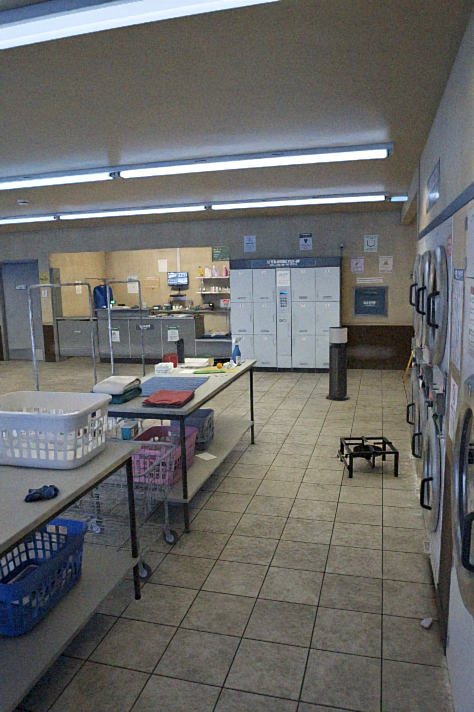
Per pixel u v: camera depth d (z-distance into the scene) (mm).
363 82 2686
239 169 4937
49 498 2050
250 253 9407
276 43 2199
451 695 2076
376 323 9002
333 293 8640
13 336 11104
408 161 4711
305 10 1914
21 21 1830
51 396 2713
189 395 3570
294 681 2189
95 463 2430
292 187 6075
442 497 2626
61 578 2376
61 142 3732
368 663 2278
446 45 2232
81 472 2320
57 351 10781
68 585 2445
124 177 4700
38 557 2678
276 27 2049
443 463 2610
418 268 4134
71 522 2614
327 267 8600
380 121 3413
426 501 3111
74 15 1774
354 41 2190
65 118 3165
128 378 3713
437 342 2648
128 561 2723
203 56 2316
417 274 4123
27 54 2219
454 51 2296
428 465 3215
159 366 4577
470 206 1926
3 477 2276
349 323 9123
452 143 2506
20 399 2745
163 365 4613
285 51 2283
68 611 2312
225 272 11803
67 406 2694
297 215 9086
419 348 4170
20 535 1790
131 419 5364
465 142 2114
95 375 4470
